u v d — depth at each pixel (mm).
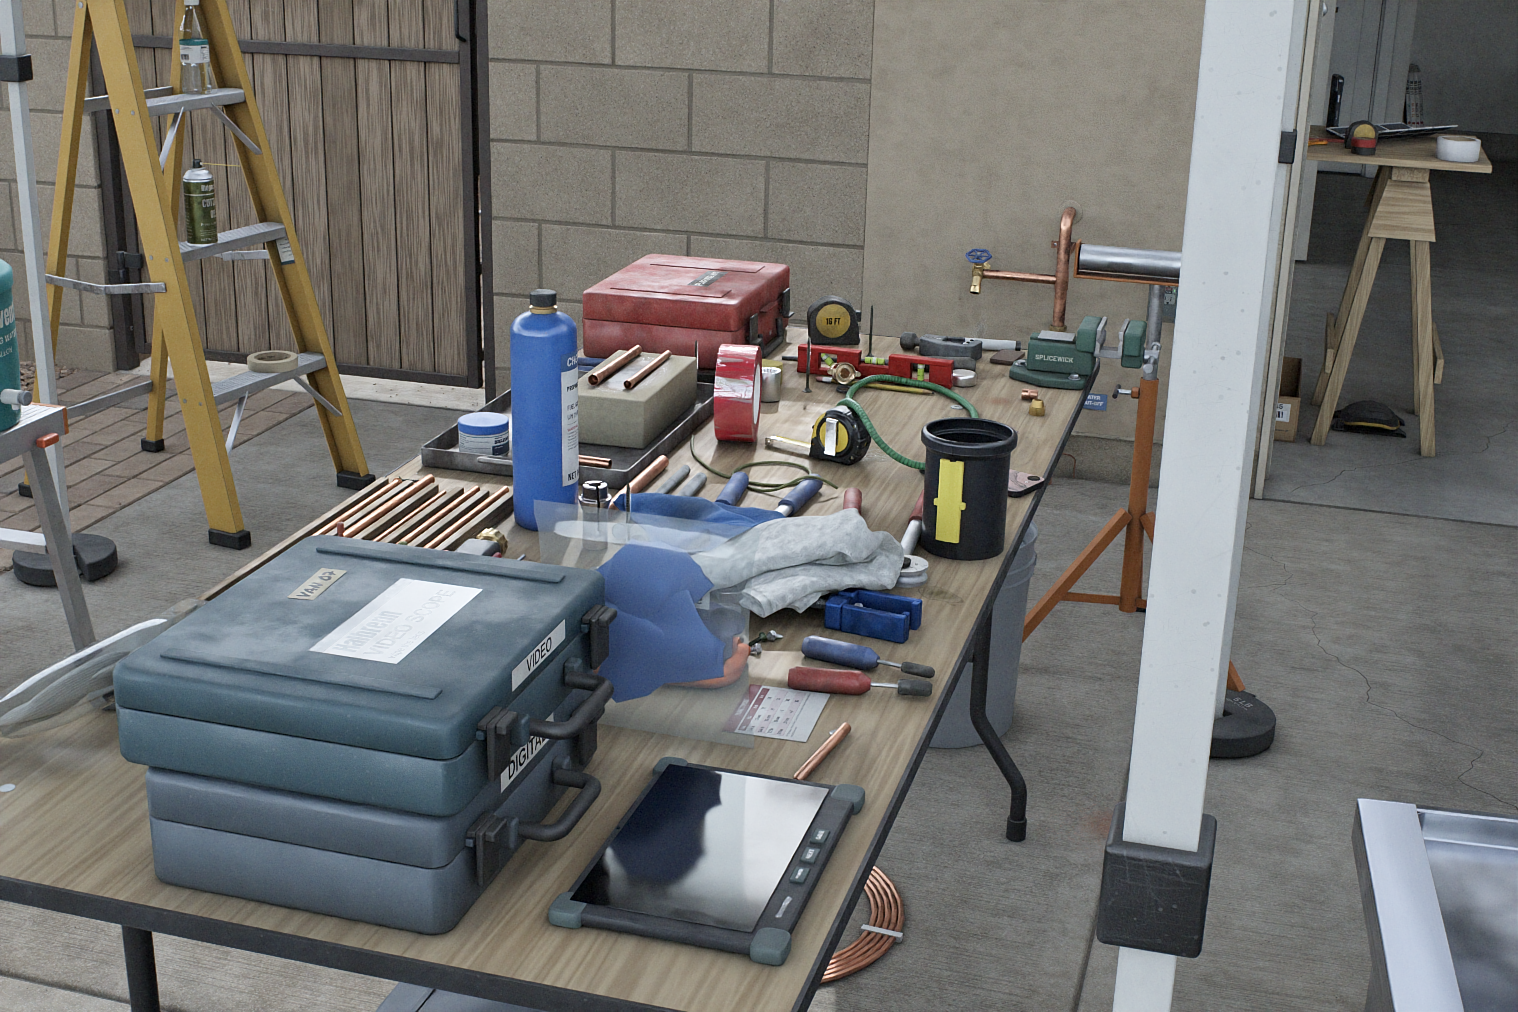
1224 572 757
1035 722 3345
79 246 5261
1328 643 3713
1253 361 727
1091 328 2676
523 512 2079
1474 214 8365
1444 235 7862
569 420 2050
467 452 2308
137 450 4691
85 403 4403
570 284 4880
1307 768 3199
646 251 4792
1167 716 784
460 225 4964
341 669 1323
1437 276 7067
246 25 4952
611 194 4772
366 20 4853
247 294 5211
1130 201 4413
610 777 1541
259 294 5200
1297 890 2817
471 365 5078
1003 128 4442
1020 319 4578
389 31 4855
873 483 2270
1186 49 4269
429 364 5121
